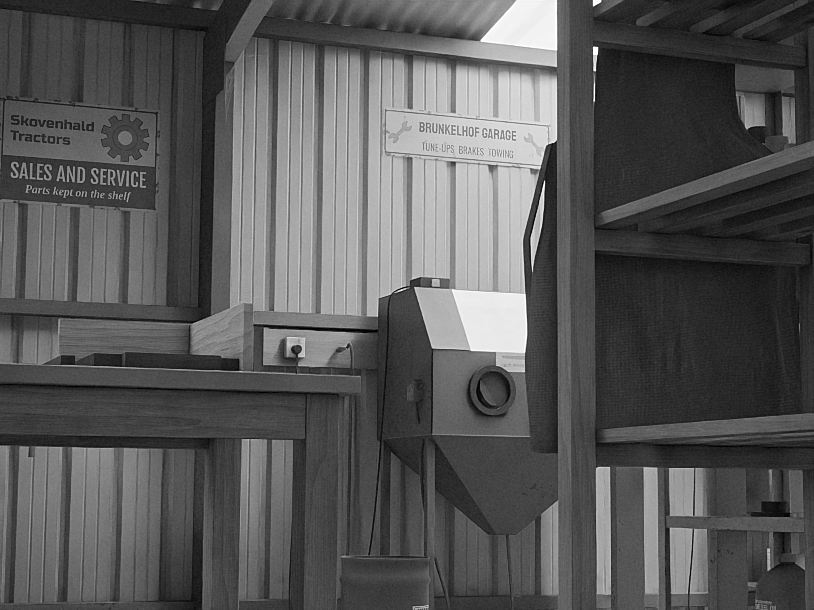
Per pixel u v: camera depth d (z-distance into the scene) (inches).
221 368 134.33
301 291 248.71
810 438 81.29
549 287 90.97
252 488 242.57
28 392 121.34
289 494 244.53
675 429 79.85
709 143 95.95
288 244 248.83
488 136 263.00
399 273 254.89
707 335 94.26
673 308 93.35
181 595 236.98
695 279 94.27
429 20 256.04
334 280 250.89
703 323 94.26
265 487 244.36
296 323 244.97
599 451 87.71
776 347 95.74
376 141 255.90
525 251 91.46
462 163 260.90
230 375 125.58
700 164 95.23
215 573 154.39
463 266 259.00
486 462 230.31
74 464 233.45
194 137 245.33
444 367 226.89
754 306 95.19
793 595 164.38
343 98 254.67
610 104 93.53
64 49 239.48
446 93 262.08
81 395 122.74
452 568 253.10
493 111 264.94
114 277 238.49
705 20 92.74
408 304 235.92
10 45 236.68
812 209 83.07
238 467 156.32
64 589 231.69
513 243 262.65
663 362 92.70
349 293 251.50
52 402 121.90
